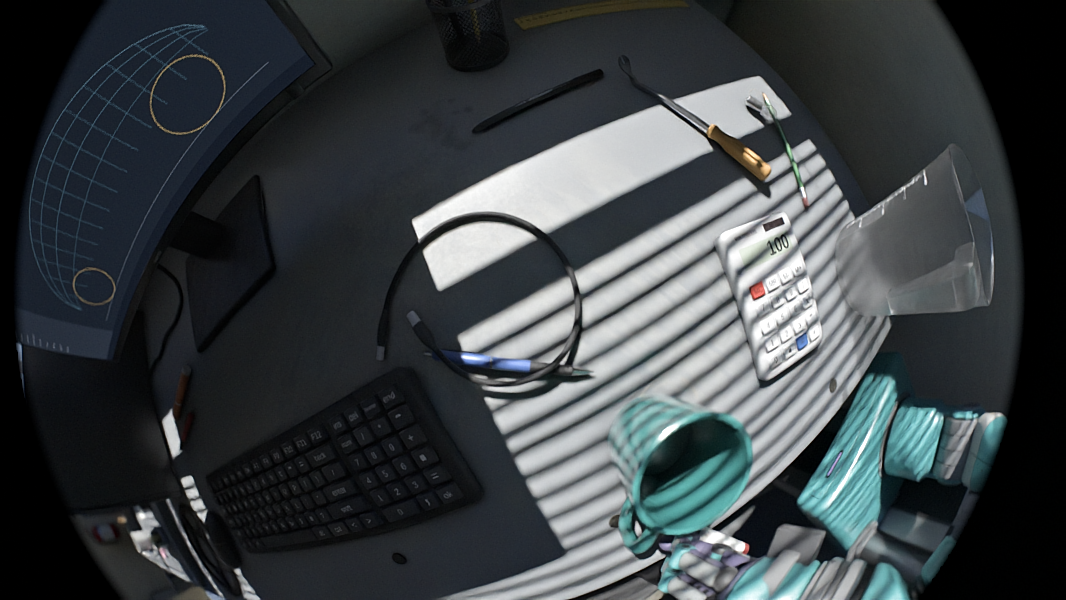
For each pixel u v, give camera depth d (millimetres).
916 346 334
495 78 309
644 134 281
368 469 229
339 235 289
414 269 275
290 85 183
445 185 287
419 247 278
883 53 164
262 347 276
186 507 236
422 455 223
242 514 218
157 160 122
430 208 284
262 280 284
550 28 323
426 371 257
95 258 95
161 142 115
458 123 301
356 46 334
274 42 137
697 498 159
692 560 116
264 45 133
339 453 232
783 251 230
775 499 636
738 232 236
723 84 289
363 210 292
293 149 323
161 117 100
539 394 247
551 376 248
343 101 329
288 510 219
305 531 215
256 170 327
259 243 287
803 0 273
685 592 103
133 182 109
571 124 289
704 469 179
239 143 189
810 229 247
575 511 224
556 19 323
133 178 107
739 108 281
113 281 133
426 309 267
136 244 147
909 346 364
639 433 170
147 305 324
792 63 445
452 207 282
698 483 173
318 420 237
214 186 339
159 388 287
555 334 254
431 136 300
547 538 221
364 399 238
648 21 318
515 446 240
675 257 257
